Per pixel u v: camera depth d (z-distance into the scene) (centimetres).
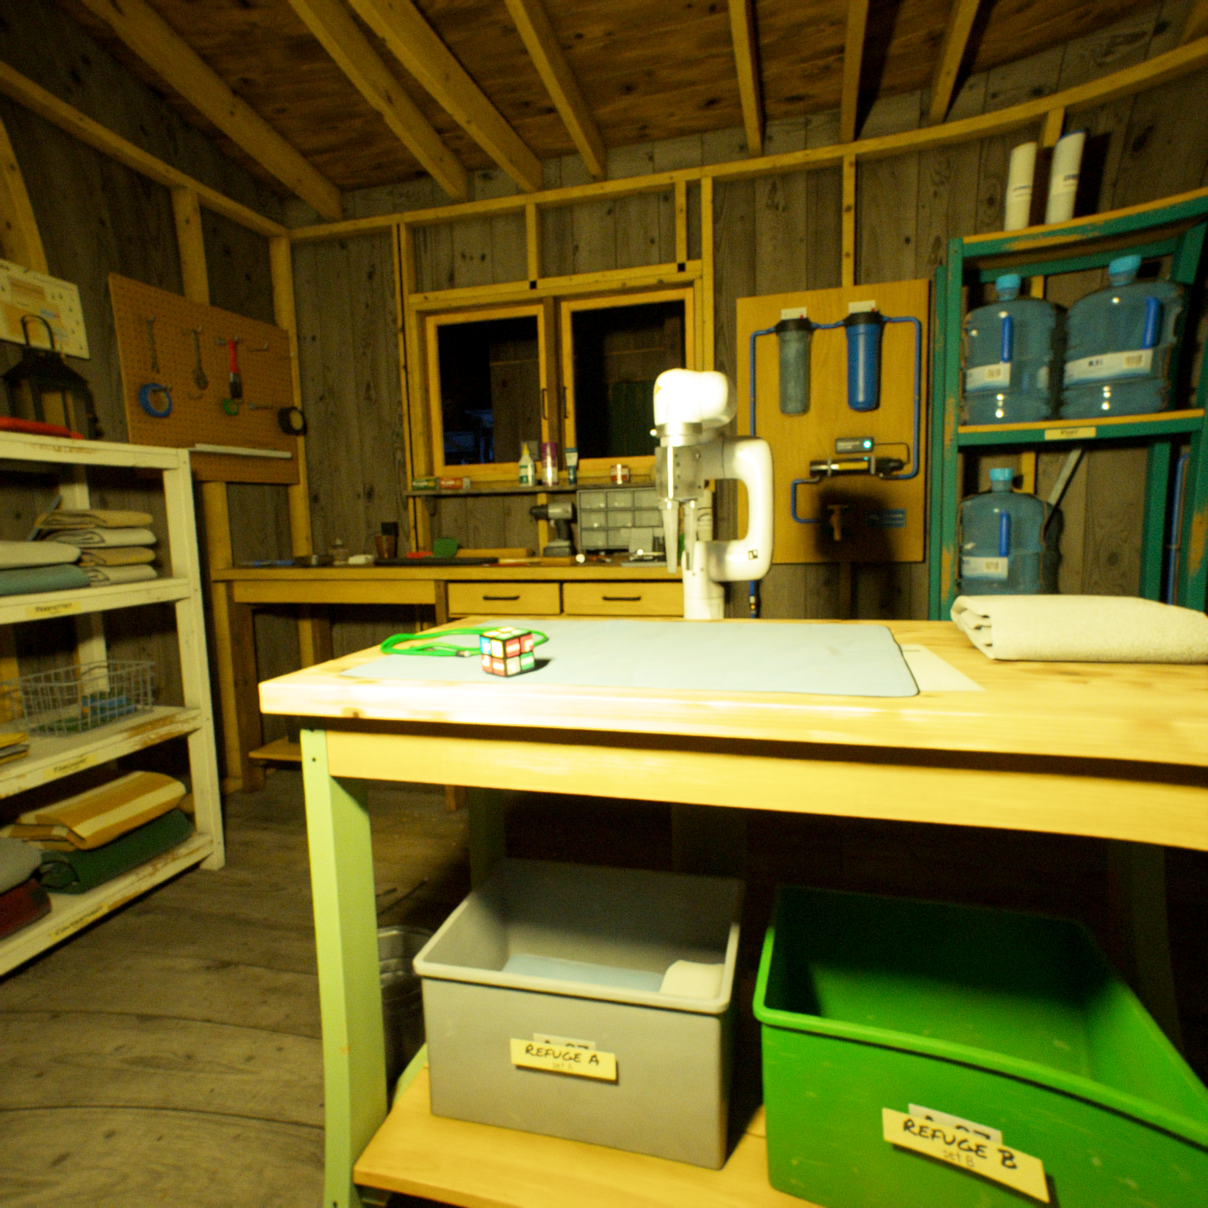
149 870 220.5
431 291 338.6
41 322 240.6
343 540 365.3
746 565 147.7
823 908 131.1
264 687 99.5
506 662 96.6
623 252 313.7
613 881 141.0
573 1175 105.8
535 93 281.0
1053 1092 91.7
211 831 242.3
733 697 85.2
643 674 97.2
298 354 360.5
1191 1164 89.2
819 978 132.6
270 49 267.9
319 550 369.6
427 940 165.4
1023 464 275.4
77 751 199.7
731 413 130.9
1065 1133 92.0
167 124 297.4
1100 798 77.2
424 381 340.5
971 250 240.6
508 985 109.2
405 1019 150.3
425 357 339.5
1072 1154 92.2
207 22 262.0
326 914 105.1
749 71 249.8
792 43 258.2
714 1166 105.8
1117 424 235.2
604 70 269.4
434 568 272.4
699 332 300.7
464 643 124.3
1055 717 74.3
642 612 254.5
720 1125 105.3
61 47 267.7
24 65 257.2
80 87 270.2
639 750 90.0
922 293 277.9
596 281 310.0
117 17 250.1
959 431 247.3
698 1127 105.8
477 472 340.7
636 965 141.7
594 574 255.9
